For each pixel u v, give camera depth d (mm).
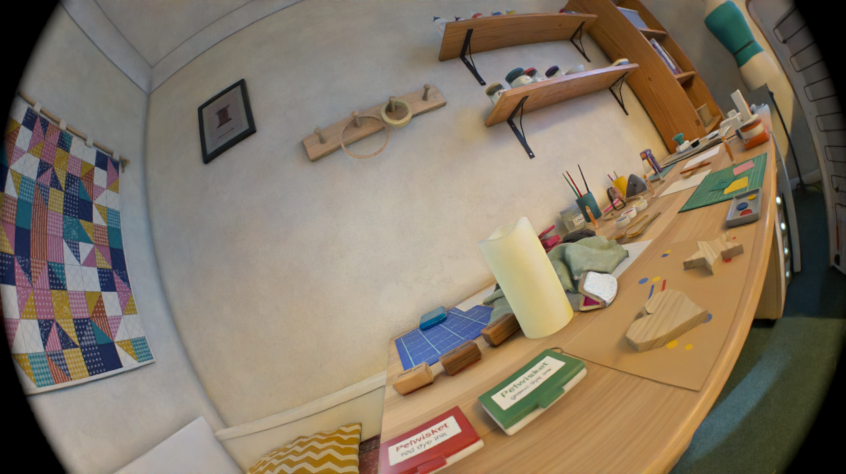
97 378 198
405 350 540
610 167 913
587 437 120
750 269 113
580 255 441
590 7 918
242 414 617
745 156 267
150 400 354
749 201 171
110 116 454
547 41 997
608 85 958
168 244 673
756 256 113
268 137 778
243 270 703
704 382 85
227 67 805
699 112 804
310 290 721
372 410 584
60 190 202
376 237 767
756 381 247
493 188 832
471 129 859
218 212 719
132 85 588
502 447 156
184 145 734
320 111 812
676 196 430
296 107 806
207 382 616
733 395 306
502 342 352
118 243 462
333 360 695
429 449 171
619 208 687
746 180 209
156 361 464
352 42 876
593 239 498
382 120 776
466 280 776
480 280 781
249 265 708
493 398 207
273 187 755
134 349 386
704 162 466
